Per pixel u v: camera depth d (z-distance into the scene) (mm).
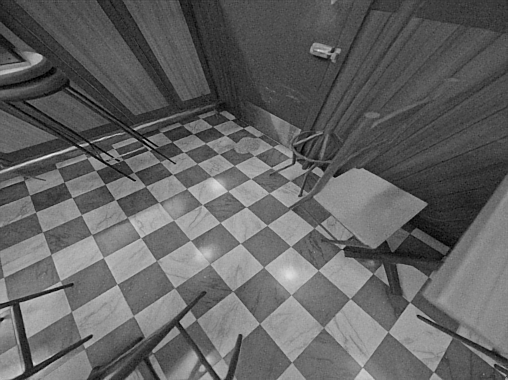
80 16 763
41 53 789
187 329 727
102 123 1186
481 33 381
